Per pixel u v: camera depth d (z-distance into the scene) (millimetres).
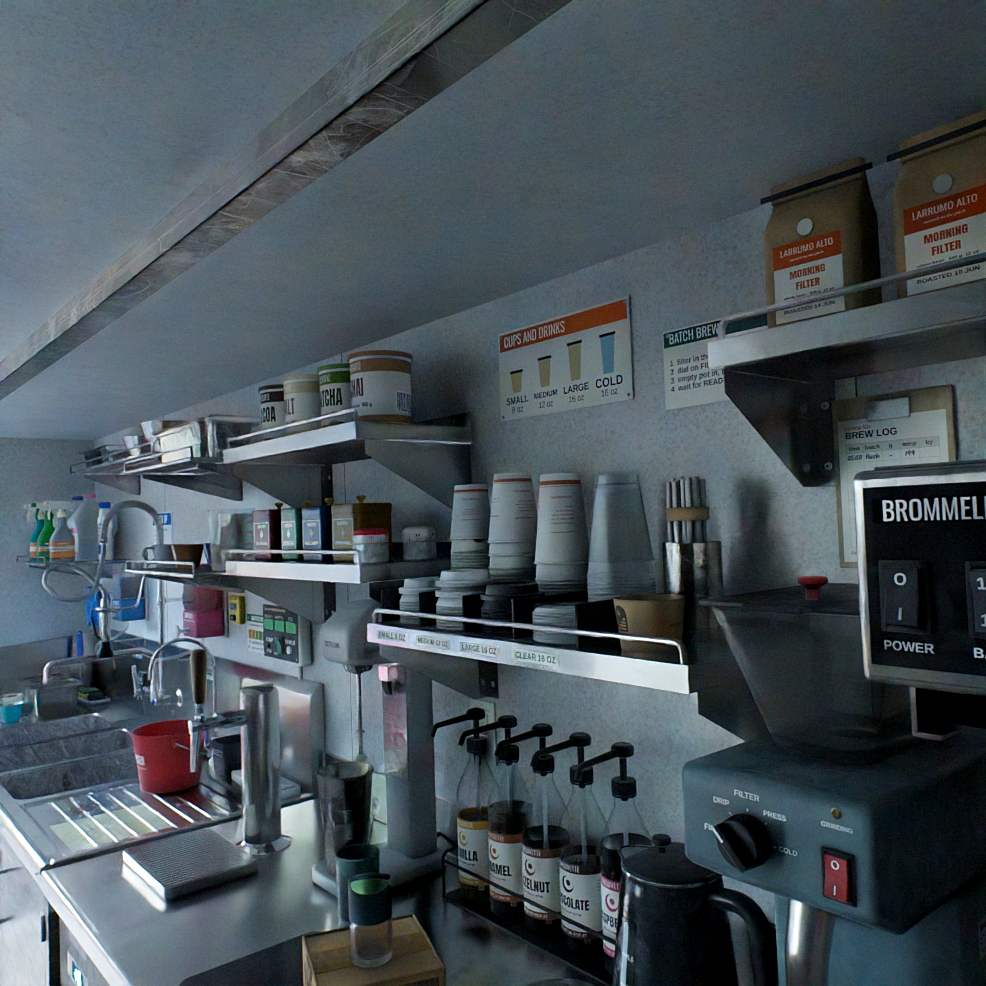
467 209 1082
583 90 792
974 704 524
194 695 1615
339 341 1824
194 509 2667
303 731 2016
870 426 989
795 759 780
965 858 753
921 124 887
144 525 3045
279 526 1811
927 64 767
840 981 817
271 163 936
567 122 855
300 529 1723
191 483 2294
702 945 953
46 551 3134
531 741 1453
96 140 997
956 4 677
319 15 753
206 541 2590
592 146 912
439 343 1658
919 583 458
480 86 778
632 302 1277
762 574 1107
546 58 735
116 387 2296
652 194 1054
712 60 747
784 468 1082
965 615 445
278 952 1225
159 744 2050
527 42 709
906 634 468
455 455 1559
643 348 1261
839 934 818
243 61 827
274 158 930
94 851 1675
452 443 1556
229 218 1079
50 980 1611
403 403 1520
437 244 1214
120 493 3267
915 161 844
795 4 669
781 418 998
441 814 1633
